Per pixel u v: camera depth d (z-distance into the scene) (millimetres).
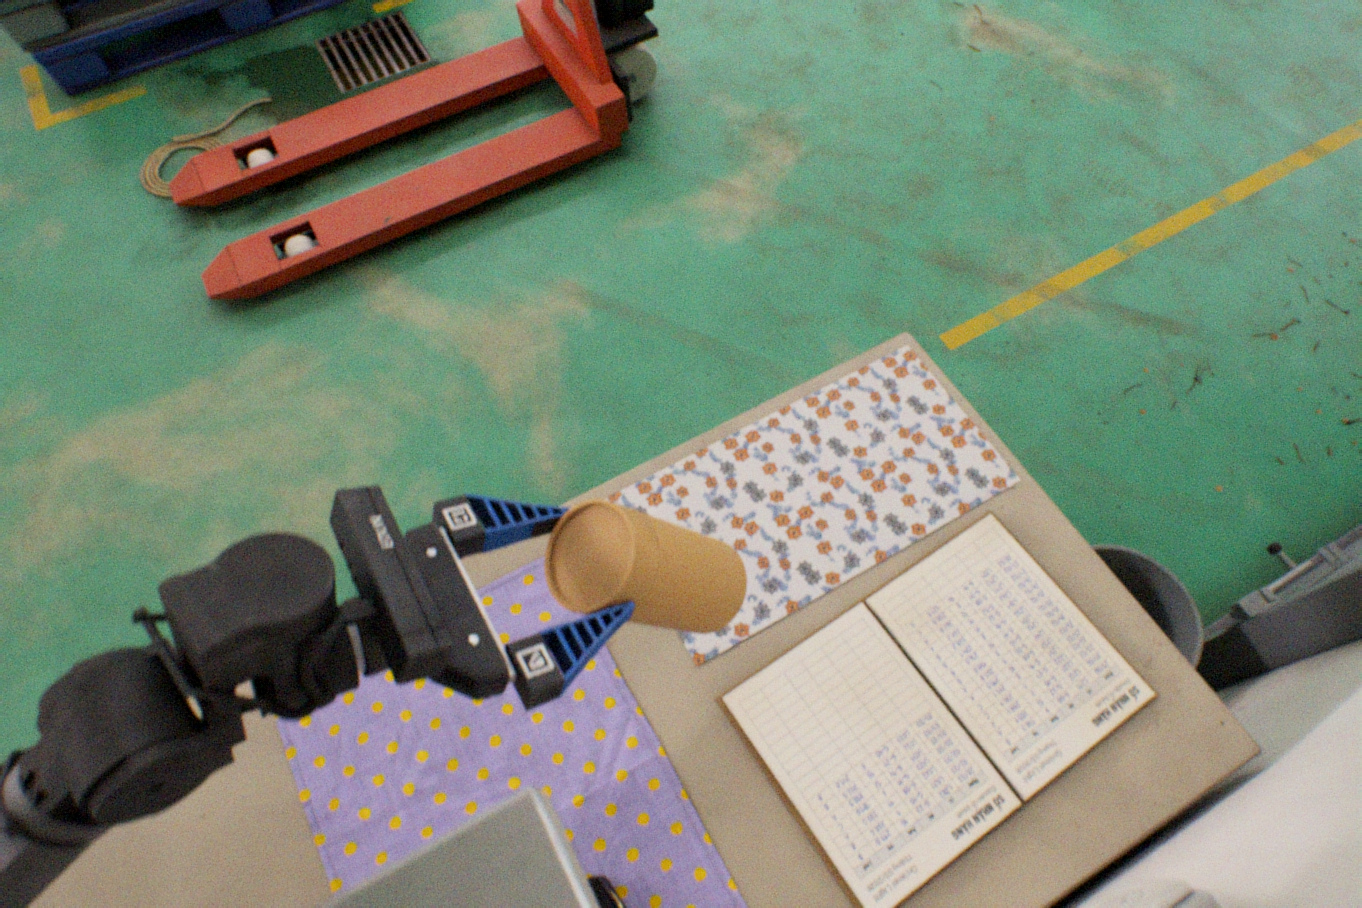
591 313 2051
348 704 878
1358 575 1108
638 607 570
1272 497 1775
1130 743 842
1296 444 1834
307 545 422
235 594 392
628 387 1946
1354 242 2100
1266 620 1302
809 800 813
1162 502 1776
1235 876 617
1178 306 2020
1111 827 805
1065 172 2240
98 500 1839
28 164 2351
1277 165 2235
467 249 2160
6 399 1973
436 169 2183
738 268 2107
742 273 2099
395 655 426
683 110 2389
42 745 390
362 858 807
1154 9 2559
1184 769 828
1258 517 1754
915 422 1024
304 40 2585
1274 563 1705
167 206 2261
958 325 2008
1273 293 2032
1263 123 2312
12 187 2309
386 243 2177
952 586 915
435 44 2560
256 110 2437
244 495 1837
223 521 1808
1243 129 2303
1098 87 2397
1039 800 819
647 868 798
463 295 2088
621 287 2087
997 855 796
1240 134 2294
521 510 580
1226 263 2080
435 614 439
